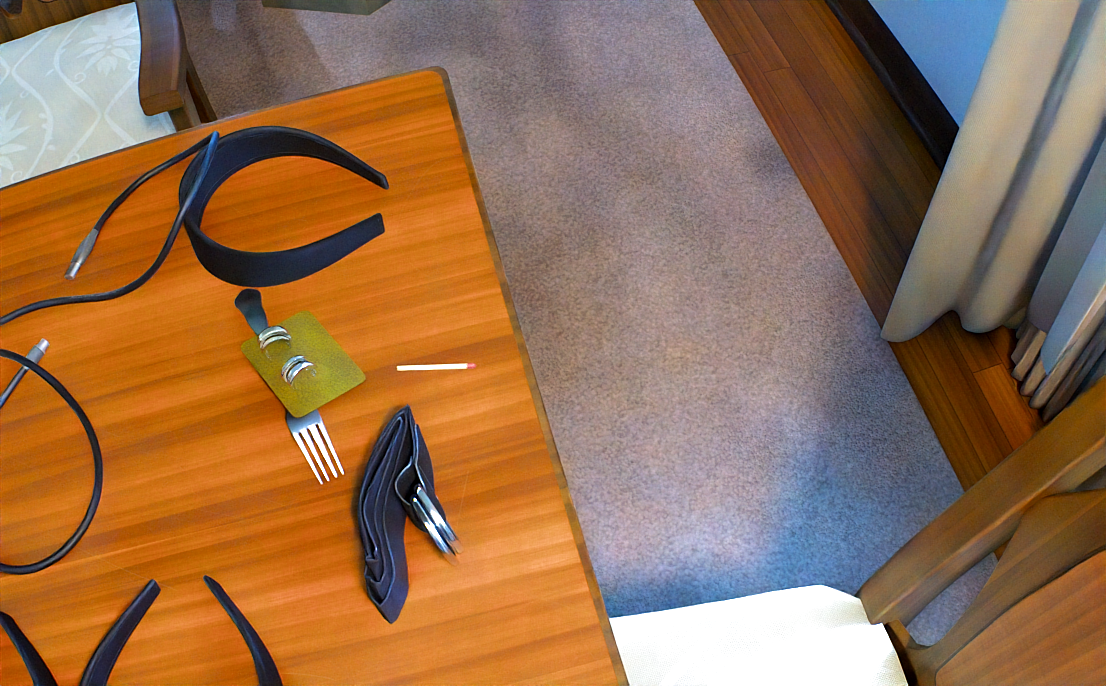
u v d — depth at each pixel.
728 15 1.936
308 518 0.630
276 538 0.623
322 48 1.888
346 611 0.601
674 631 0.859
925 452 1.460
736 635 0.854
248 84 1.846
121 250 0.737
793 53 1.883
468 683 0.579
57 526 0.625
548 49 1.872
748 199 1.690
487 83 1.829
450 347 0.691
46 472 0.645
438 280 0.718
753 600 0.873
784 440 1.472
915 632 1.327
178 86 0.984
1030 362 1.458
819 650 0.845
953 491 1.428
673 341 1.555
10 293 0.720
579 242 1.648
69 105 1.164
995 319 1.312
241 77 1.856
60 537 0.621
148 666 0.580
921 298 1.340
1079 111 0.975
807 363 1.535
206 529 0.626
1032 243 1.166
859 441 1.470
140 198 0.762
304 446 0.655
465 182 0.762
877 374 1.525
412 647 0.590
